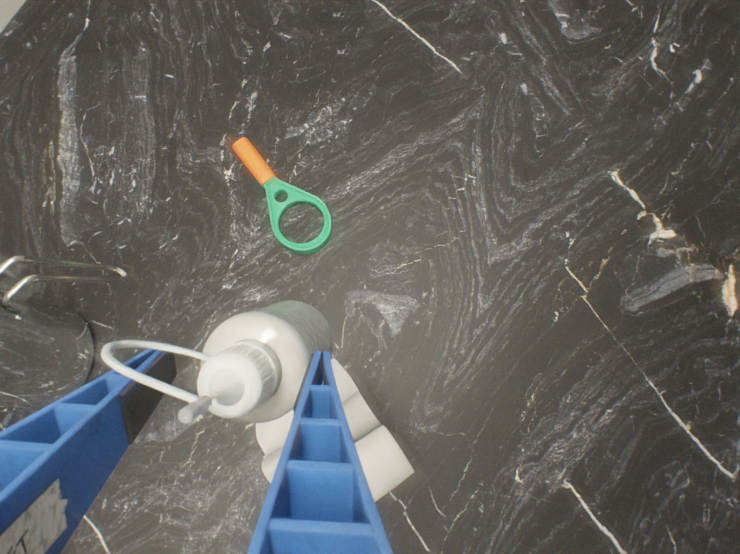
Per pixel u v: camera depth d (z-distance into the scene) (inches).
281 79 21.05
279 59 21.36
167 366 5.09
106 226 19.50
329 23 21.78
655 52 20.48
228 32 21.94
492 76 20.53
